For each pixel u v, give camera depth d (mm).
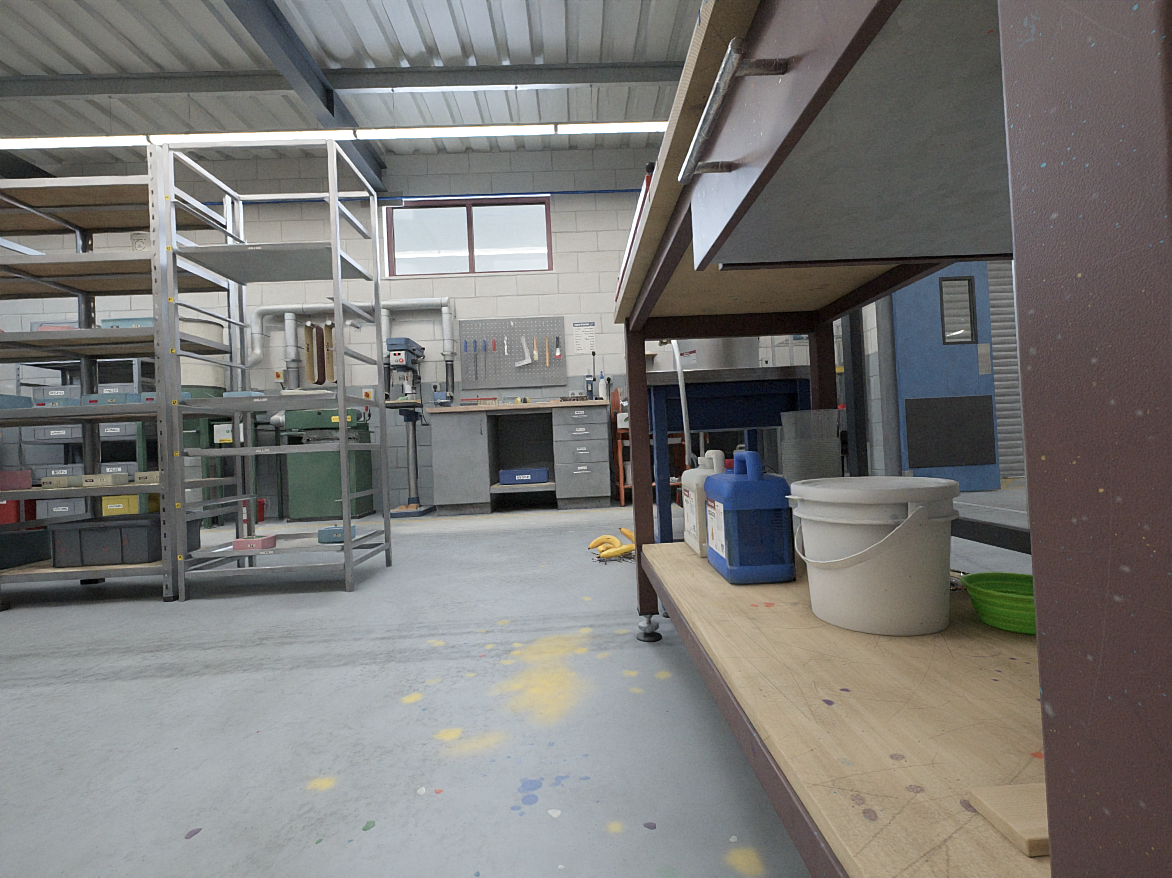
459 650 1396
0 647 1600
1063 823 167
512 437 5013
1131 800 146
